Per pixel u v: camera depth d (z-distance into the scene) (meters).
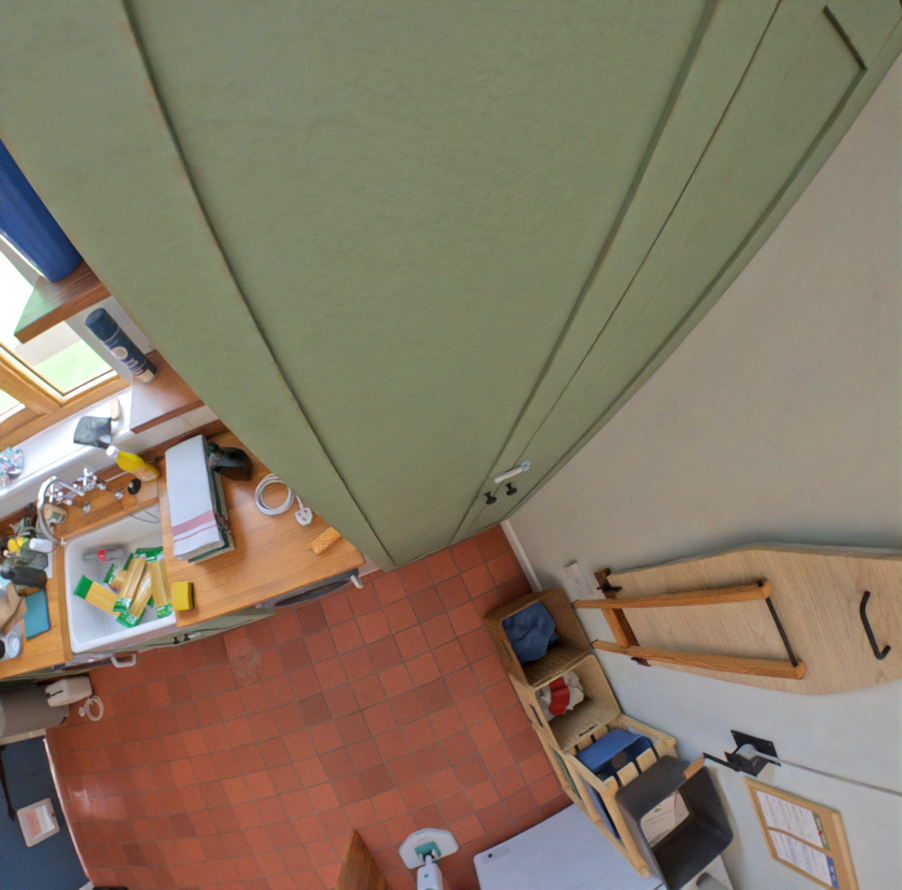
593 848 0.899
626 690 1.129
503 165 0.169
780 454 0.430
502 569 1.854
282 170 0.128
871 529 0.293
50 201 0.077
